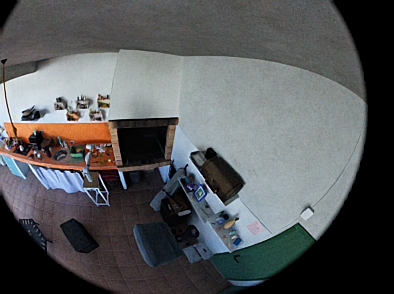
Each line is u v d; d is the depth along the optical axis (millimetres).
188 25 412
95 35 557
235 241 552
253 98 754
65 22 240
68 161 1566
